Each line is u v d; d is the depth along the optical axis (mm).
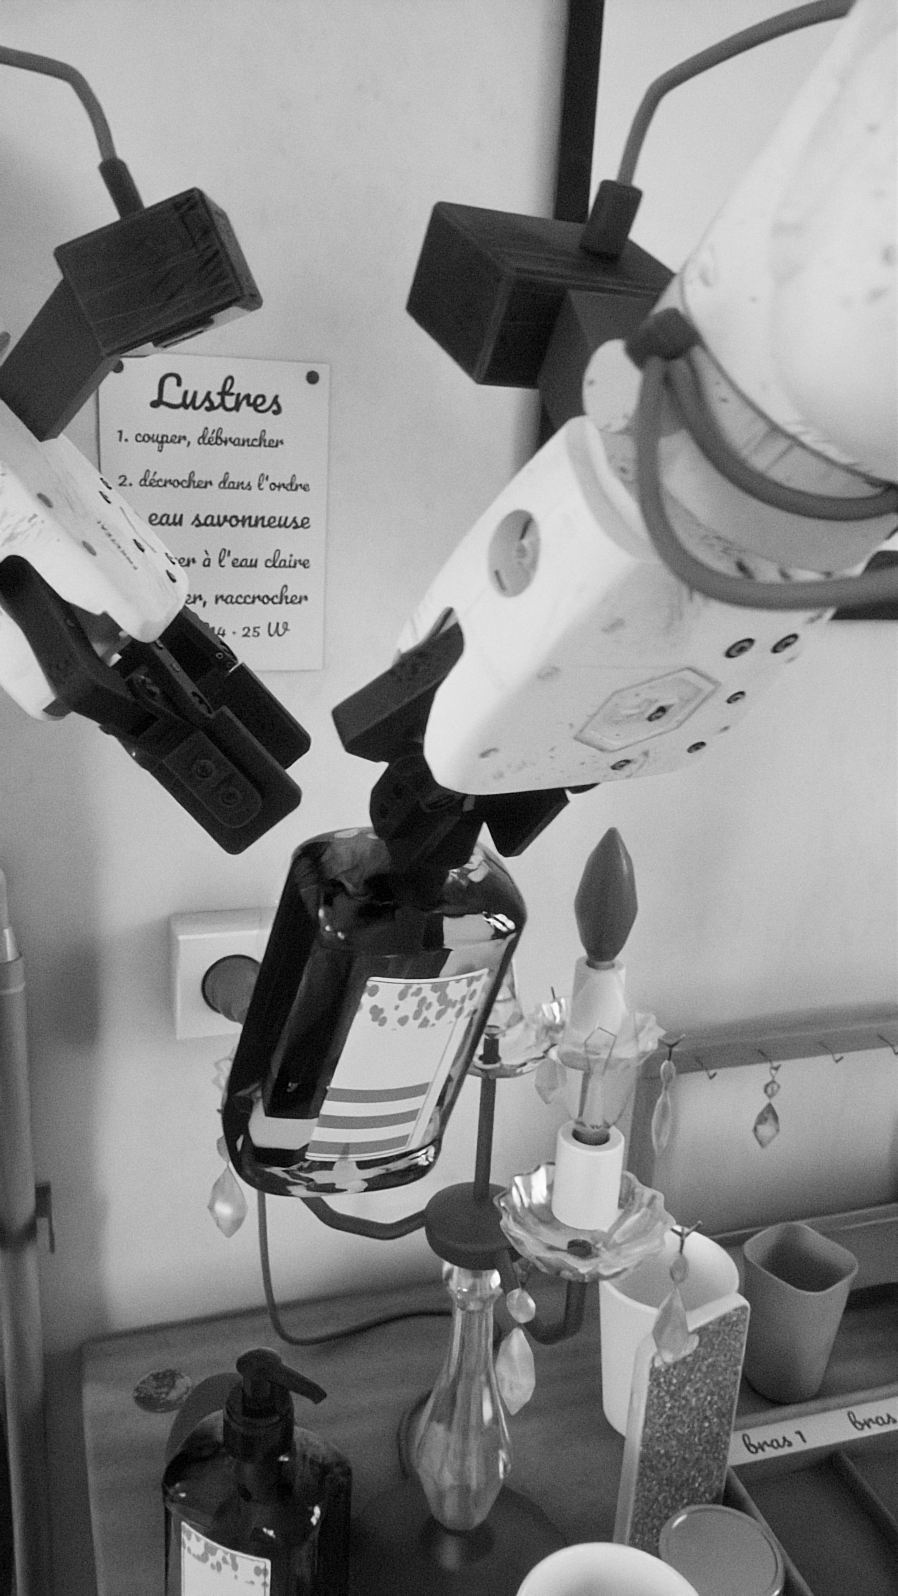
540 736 340
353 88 712
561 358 343
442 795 388
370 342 755
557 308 340
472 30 723
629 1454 695
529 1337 908
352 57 707
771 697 916
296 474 763
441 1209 638
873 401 168
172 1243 892
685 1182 1025
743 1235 1013
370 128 721
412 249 747
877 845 986
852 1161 1077
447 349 354
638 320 347
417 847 414
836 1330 852
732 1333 714
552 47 739
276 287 730
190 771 408
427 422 780
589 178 759
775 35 302
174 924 804
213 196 706
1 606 379
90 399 716
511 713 326
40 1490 868
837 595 187
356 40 706
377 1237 651
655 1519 720
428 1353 888
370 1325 906
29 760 764
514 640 313
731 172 785
